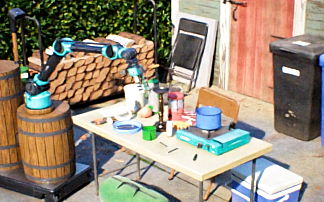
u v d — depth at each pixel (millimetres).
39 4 5917
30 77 5900
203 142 3613
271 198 3958
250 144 3727
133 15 6716
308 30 5594
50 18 6166
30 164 4292
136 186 4146
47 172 4292
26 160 4303
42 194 4288
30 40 6035
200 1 6536
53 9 6153
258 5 5946
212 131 3730
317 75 5015
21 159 4561
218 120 3686
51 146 4210
